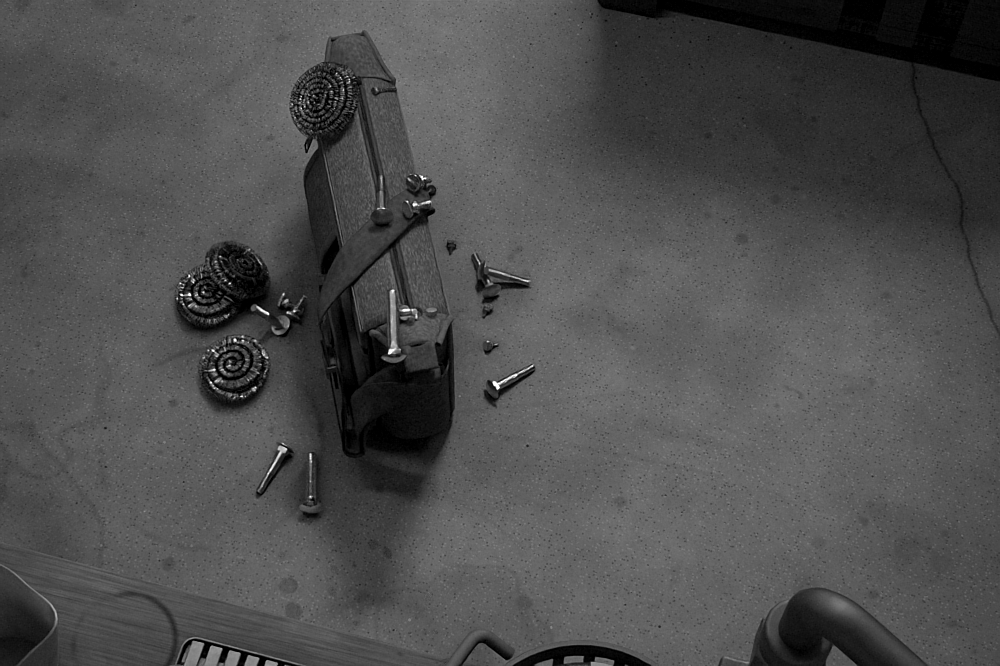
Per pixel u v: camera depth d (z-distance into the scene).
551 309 2.188
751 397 2.128
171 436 2.107
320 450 2.097
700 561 2.028
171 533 2.047
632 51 2.378
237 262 2.164
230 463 2.089
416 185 1.950
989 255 2.223
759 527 2.047
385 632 1.989
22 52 2.384
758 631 0.660
